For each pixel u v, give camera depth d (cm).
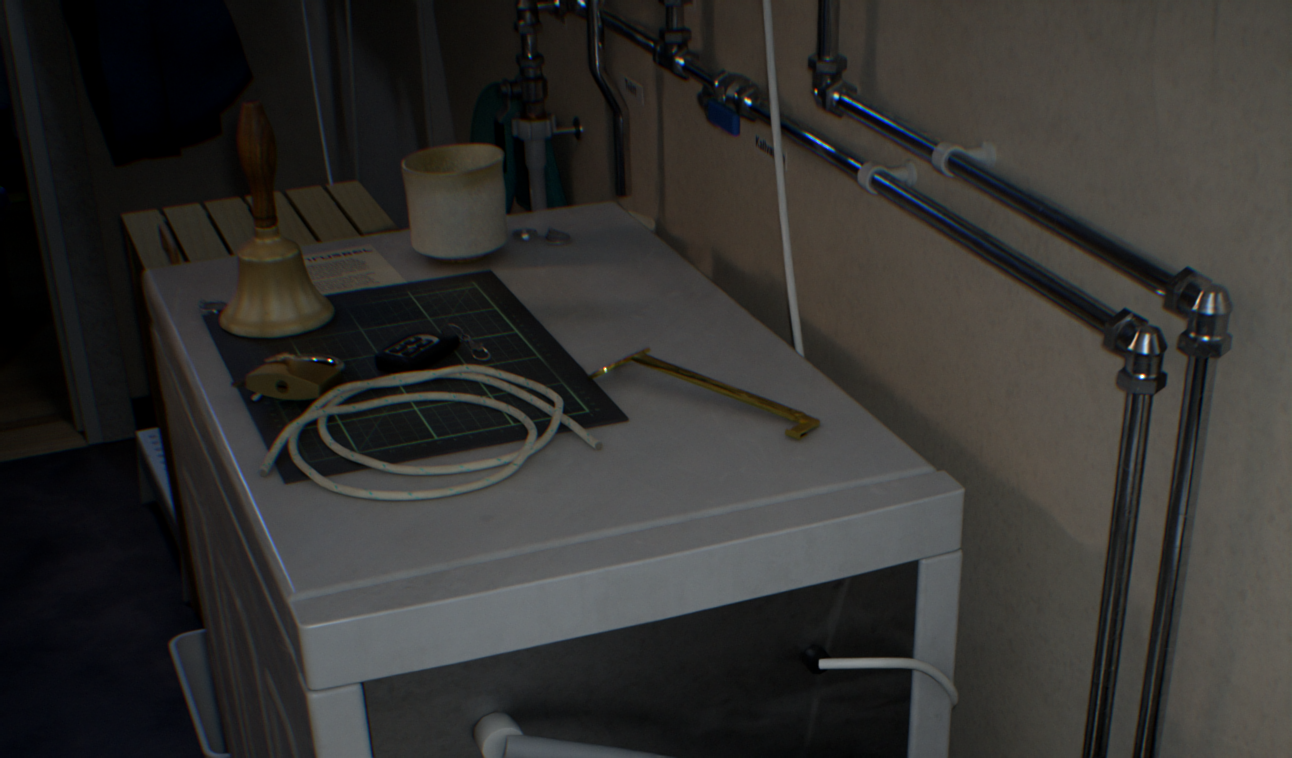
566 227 147.4
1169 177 96.6
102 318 297.3
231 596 126.3
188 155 290.7
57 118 277.5
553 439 113.7
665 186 165.2
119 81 261.9
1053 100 104.9
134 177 288.7
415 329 128.1
